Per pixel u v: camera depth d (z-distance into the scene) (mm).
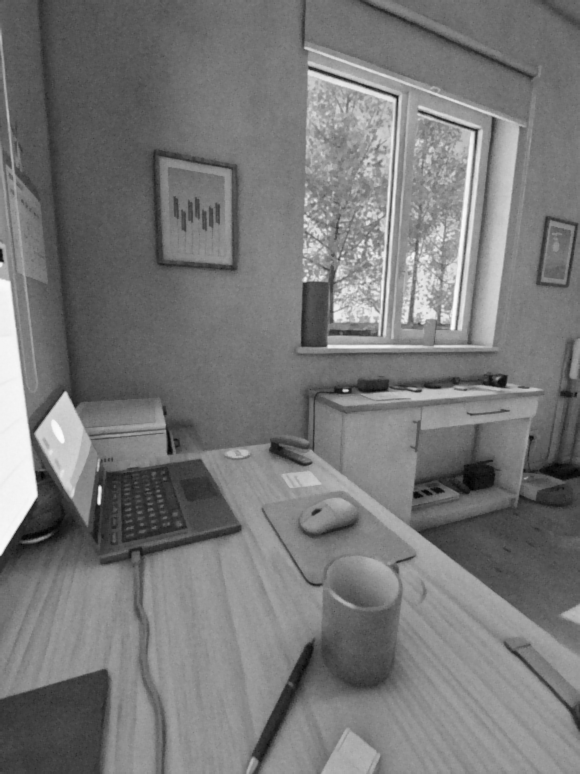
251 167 1511
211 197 1466
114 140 1307
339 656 339
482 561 1637
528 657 367
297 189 1605
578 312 2562
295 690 335
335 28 1514
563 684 338
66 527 593
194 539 560
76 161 1276
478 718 312
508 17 1860
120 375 1471
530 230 2218
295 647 381
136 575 472
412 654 375
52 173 1256
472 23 1784
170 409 1576
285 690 324
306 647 367
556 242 2319
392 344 2211
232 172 1474
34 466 912
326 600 346
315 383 1833
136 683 338
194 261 1489
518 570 1577
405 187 2010
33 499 415
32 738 278
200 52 1357
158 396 1546
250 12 1395
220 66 1392
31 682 334
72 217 1304
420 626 411
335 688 338
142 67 1296
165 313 1492
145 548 527
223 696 328
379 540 571
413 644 387
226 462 891
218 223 1496
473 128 2154
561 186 2252
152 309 1470
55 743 276
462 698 329
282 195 1585
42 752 269
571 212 2334
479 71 1833
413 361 2053
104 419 1110
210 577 485
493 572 1562
